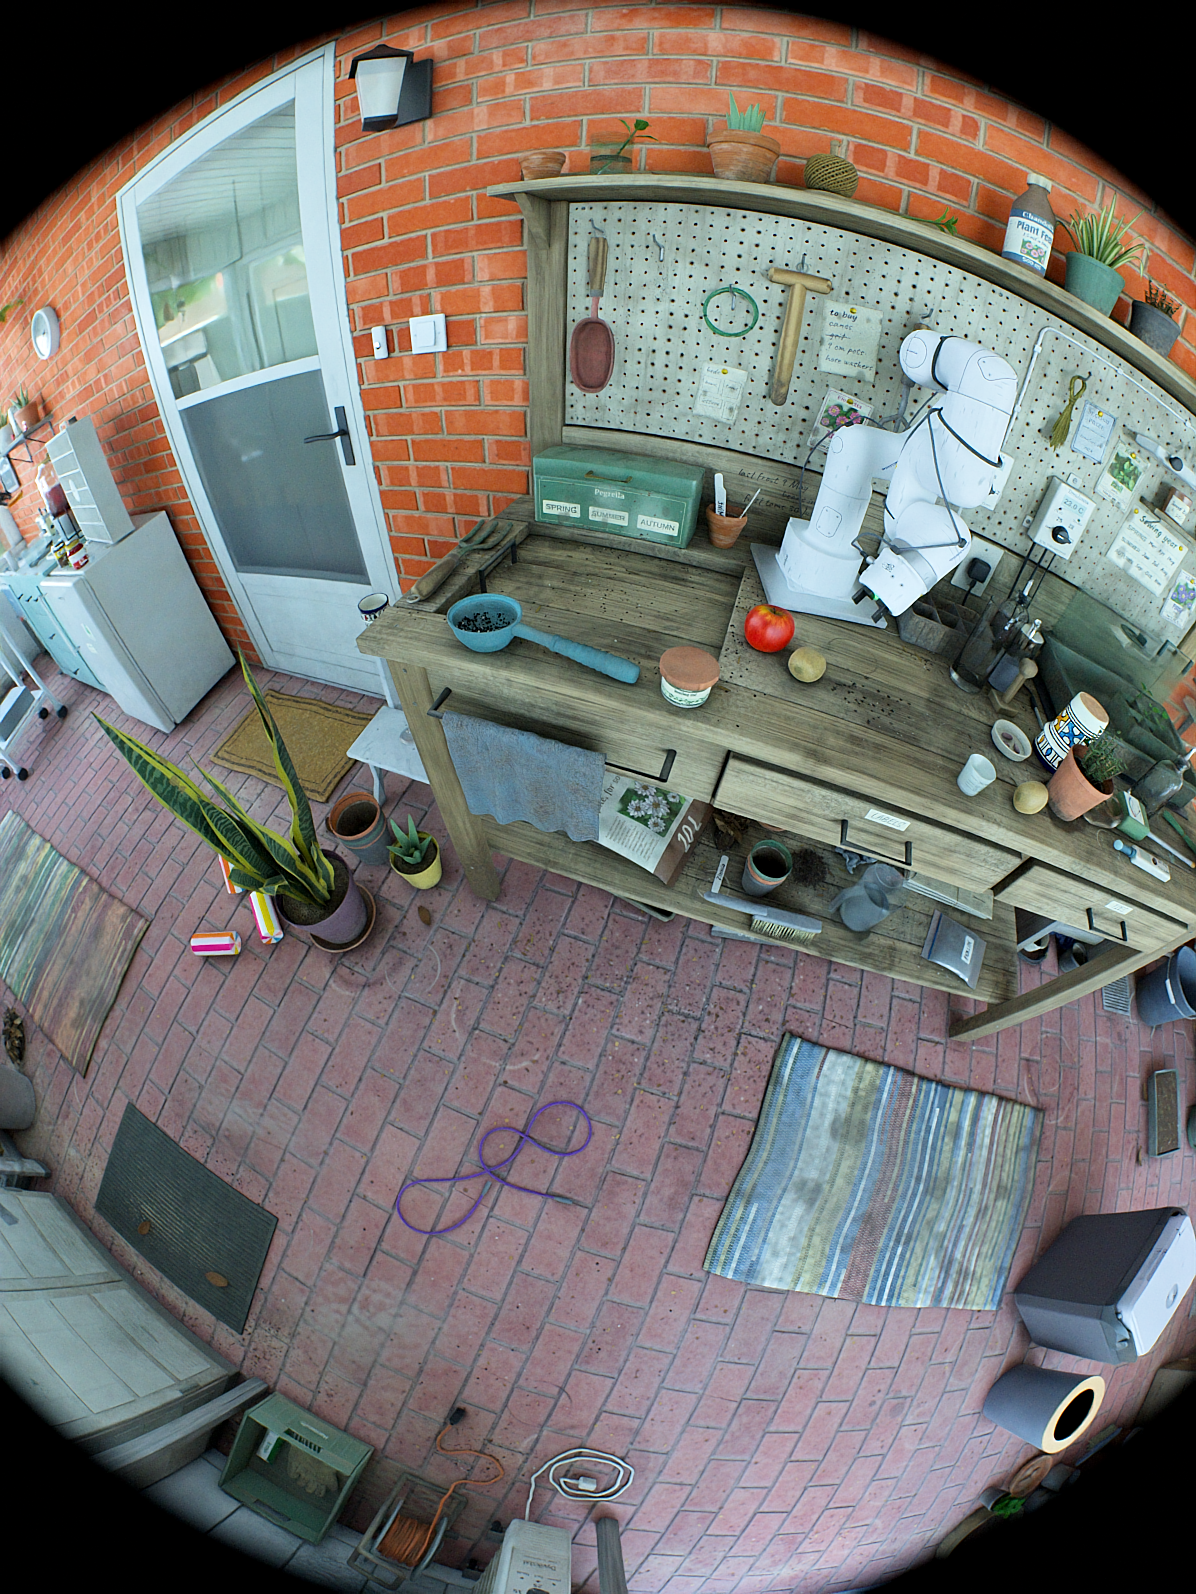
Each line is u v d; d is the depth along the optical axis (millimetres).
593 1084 1118
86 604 1082
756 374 624
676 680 550
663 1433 577
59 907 1209
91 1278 462
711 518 782
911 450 440
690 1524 361
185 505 1242
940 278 361
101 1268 524
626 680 593
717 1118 1075
